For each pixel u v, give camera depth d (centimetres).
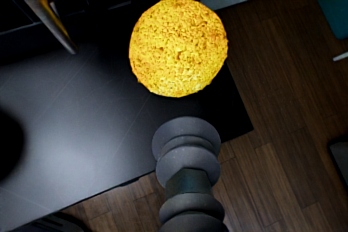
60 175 26.4
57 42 26.7
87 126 27.5
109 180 27.0
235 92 30.4
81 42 28.7
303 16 140.3
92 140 27.4
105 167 27.2
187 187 5.3
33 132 26.7
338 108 135.3
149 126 28.4
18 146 26.3
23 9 19.7
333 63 138.7
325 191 127.7
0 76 27.0
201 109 29.5
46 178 26.2
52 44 28.2
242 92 129.0
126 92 28.6
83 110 27.7
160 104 28.9
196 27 21.0
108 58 28.9
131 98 28.6
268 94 130.9
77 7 22.0
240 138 125.5
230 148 124.1
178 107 29.2
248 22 135.1
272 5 138.6
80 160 26.9
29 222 25.5
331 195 127.9
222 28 23.2
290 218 123.3
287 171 126.5
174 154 6.2
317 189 127.3
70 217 110.0
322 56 138.4
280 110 130.5
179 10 21.3
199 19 21.3
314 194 126.7
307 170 128.0
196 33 21.0
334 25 138.8
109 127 27.8
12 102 26.8
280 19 138.1
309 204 125.6
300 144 129.4
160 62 21.7
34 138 26.6
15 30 22.0
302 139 130.0
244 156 124.5
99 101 28.0
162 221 5.2
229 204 120.2
